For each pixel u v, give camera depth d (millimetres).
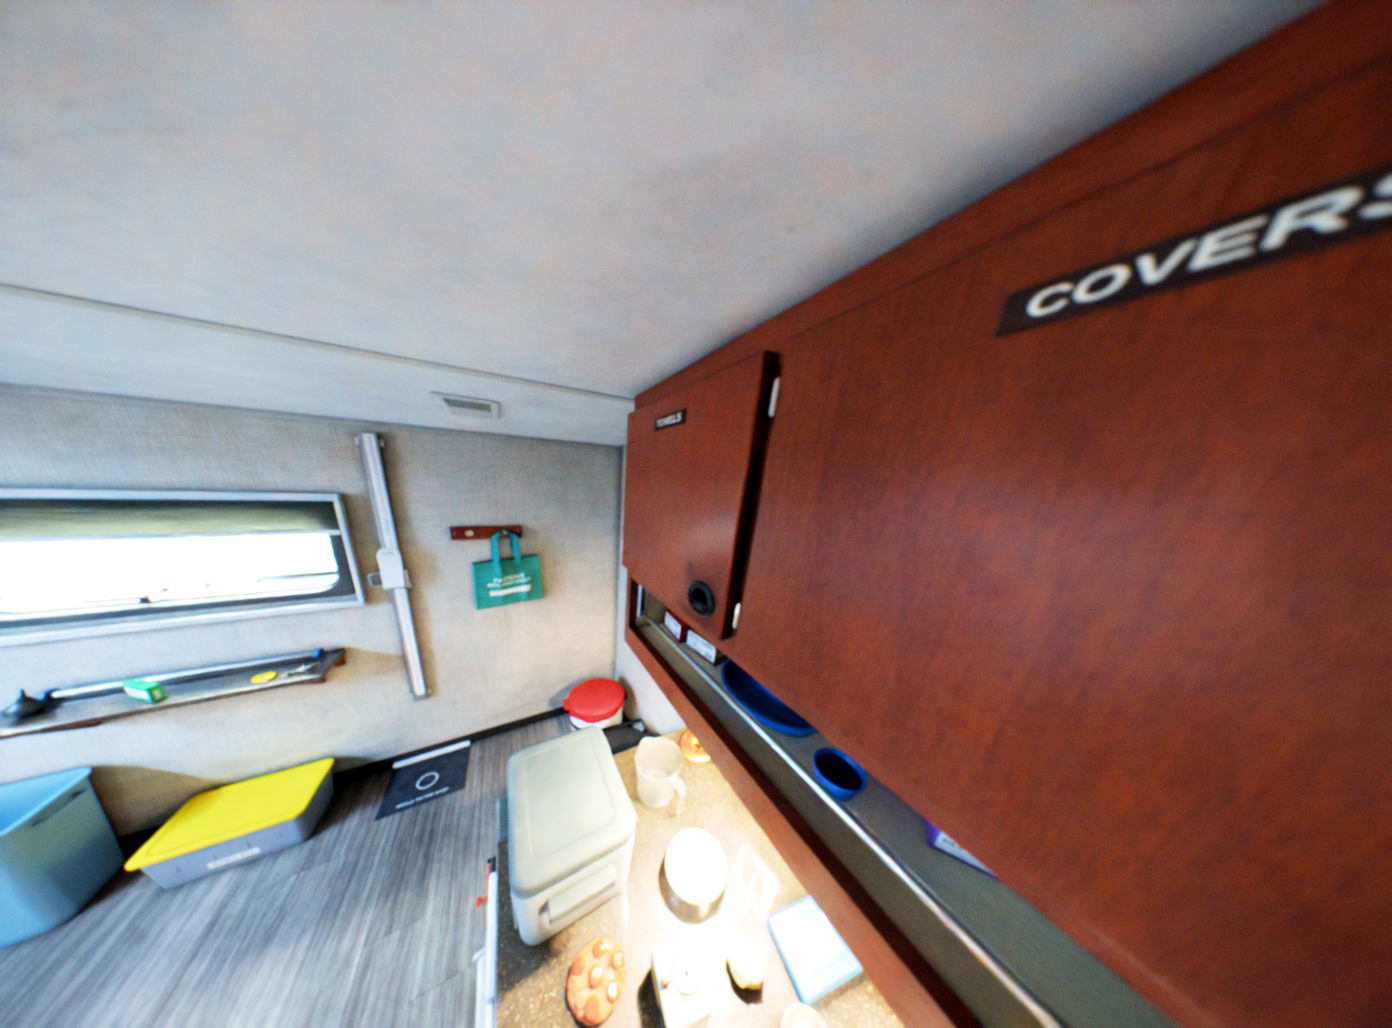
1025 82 121
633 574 688
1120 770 130
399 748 1521
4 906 888
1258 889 107
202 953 926
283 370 555
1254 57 107
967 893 283
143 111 147
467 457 1289
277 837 1154
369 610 1292
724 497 351
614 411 759
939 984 224
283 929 981
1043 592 145
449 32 115
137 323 386
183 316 361
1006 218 161
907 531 193
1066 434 136
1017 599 153
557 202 185
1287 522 99
